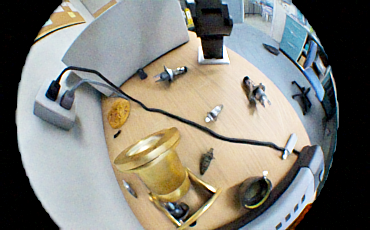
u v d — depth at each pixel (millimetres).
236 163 147
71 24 148
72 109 138
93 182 131
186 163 173
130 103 265
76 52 127
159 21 192
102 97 334
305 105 531
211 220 115
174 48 305
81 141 164
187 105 213
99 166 176
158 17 180
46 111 69
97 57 182
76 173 105
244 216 88
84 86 255
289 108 135
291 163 97
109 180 176
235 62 218
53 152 73
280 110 145
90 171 143
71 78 192
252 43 1190
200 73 234
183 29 243
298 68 724
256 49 1122
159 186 103
